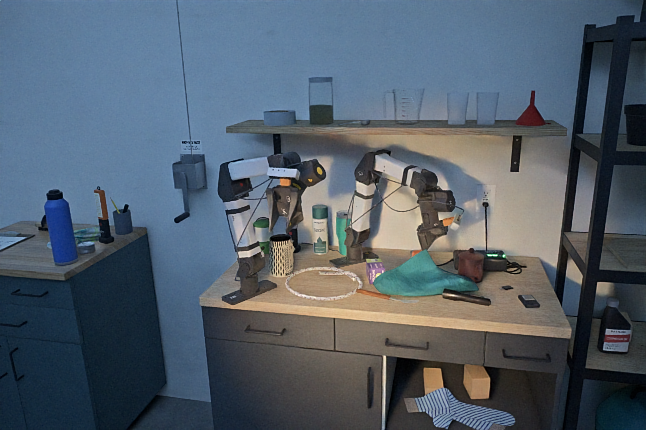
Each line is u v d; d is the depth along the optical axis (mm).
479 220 2073
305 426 1844
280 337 1761
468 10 1864
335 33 1993
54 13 2235
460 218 1738
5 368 2134
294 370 1786
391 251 2156
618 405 1903
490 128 1726
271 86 2110
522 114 1789
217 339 1824
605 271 1627
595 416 2005
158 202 2387
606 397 2164
